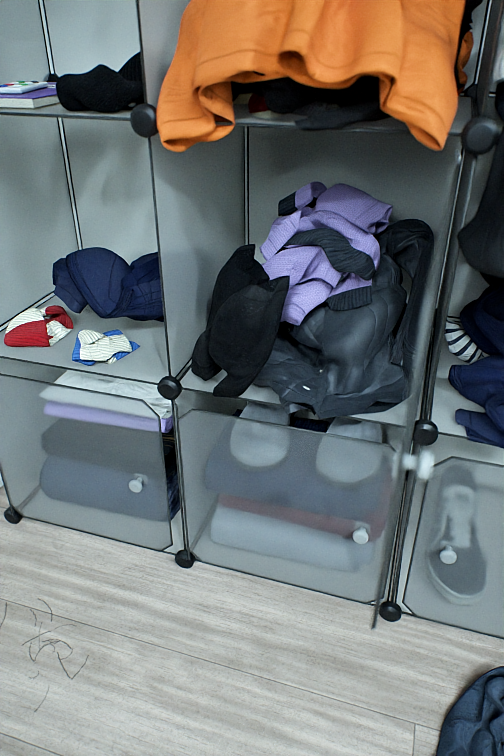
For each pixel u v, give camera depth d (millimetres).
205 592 987
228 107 628
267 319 736
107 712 816
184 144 659
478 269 597
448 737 772
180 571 1025
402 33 529
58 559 1048
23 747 777
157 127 647
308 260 767
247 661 880
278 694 837
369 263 759
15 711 817
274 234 806
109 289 903
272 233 815
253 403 989
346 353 785
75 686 848
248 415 970
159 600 973
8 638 914
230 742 782
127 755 768
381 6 542
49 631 924
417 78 545
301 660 881
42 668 872
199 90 613
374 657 885
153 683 851
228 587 995
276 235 801
